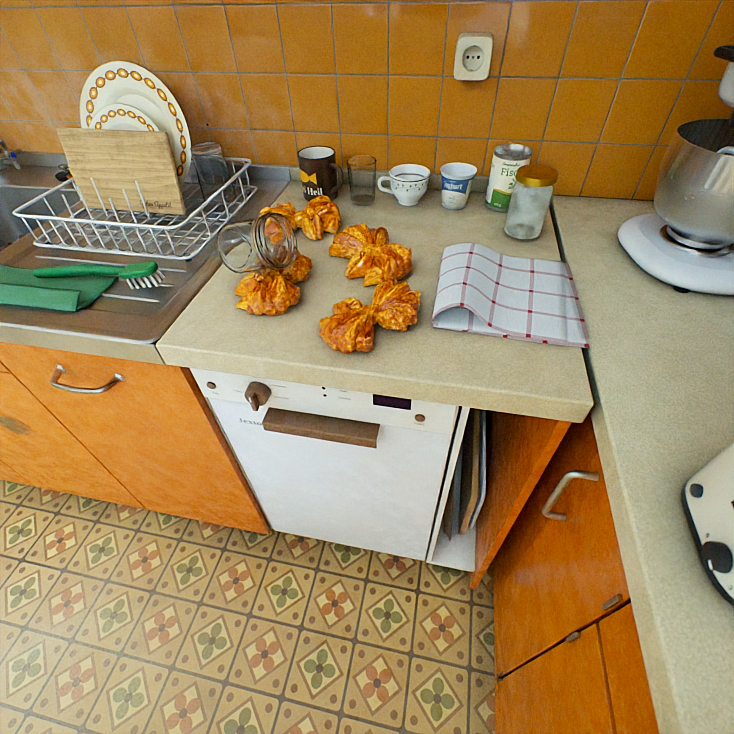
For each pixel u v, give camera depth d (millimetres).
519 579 822
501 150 812
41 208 1033
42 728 957
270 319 612
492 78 770
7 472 1235
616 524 417
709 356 539
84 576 1190
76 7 825
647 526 385
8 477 1270
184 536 1265
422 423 638
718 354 542
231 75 855
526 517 899
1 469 1225
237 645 1062
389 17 737
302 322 605
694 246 649
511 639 823
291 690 994
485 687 989
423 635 1067
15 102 994
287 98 866
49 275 695
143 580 1178
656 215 743
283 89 855
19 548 1251
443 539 1141
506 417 924
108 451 957
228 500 1027
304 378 564
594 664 468
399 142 883
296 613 1110
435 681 1000
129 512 1324
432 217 830
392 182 838
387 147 897
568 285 644
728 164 532
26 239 808
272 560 1208
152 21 815
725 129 646
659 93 735
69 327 609
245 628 1088
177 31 818
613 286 654
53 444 995
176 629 1090
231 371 587
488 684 993
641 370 525
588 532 529
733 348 549
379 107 842
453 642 1055
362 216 840
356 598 1132
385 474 793
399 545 1049
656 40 687
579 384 507
